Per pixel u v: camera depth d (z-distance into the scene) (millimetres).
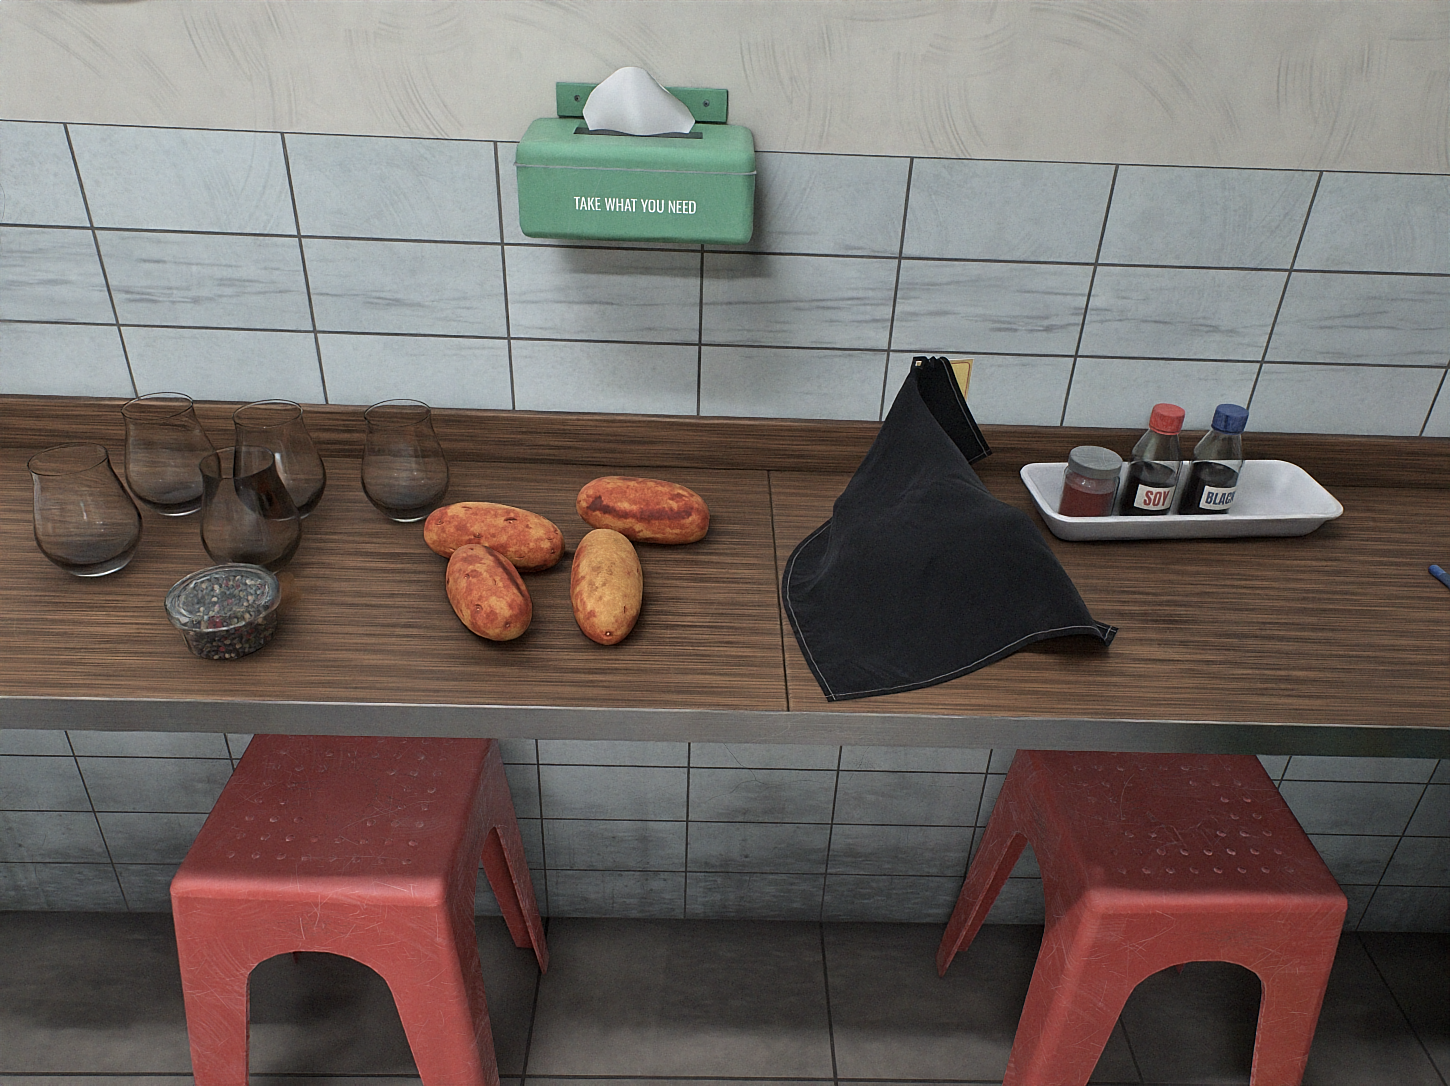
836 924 1679
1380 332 1203
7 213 1118
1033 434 1243
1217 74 1065
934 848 1605
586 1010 1542
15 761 1495
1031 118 1083
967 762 1519
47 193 1109
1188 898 1158
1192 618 1053
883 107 1076
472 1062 1233
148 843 1578
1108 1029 1230
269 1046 1480
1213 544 1166
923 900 1662
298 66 1050
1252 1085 1285
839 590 1027
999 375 1223
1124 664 989
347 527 1128
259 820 1200
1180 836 1233
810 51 1049
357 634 982
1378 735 937
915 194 1119
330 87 1060
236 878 1131
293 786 1244
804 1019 1543
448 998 1183
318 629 986
